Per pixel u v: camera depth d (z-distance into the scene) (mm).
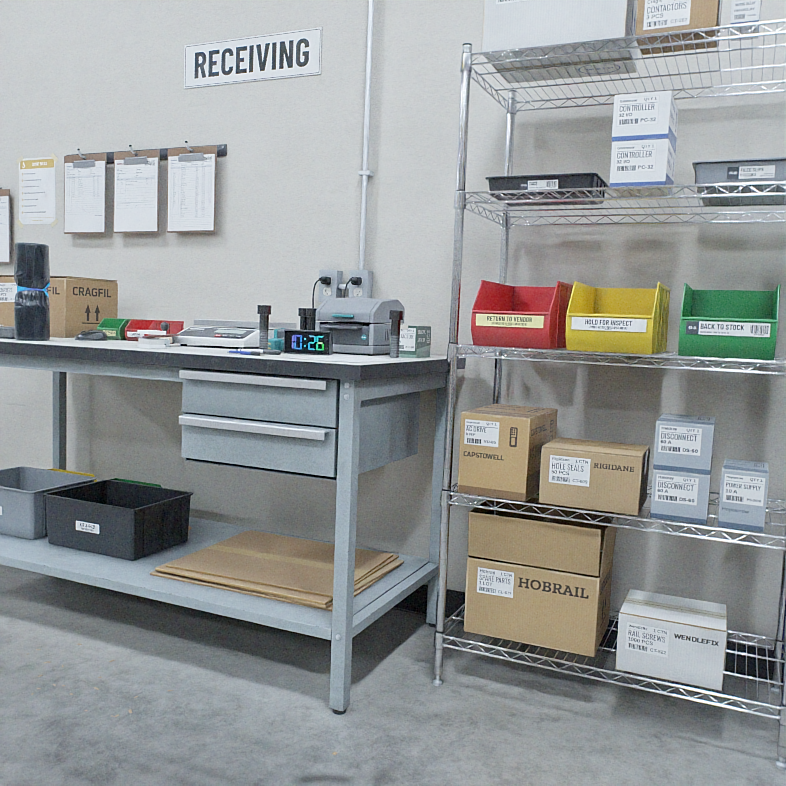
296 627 2031
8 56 3363
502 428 2055
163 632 2468
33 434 3453
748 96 2204
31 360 2372
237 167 2921
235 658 2302
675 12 1823
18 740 1820
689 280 2299
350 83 2707
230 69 2900
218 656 2311
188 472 3111
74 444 3355
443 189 2594
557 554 2064
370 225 2712
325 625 2012
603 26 1897
